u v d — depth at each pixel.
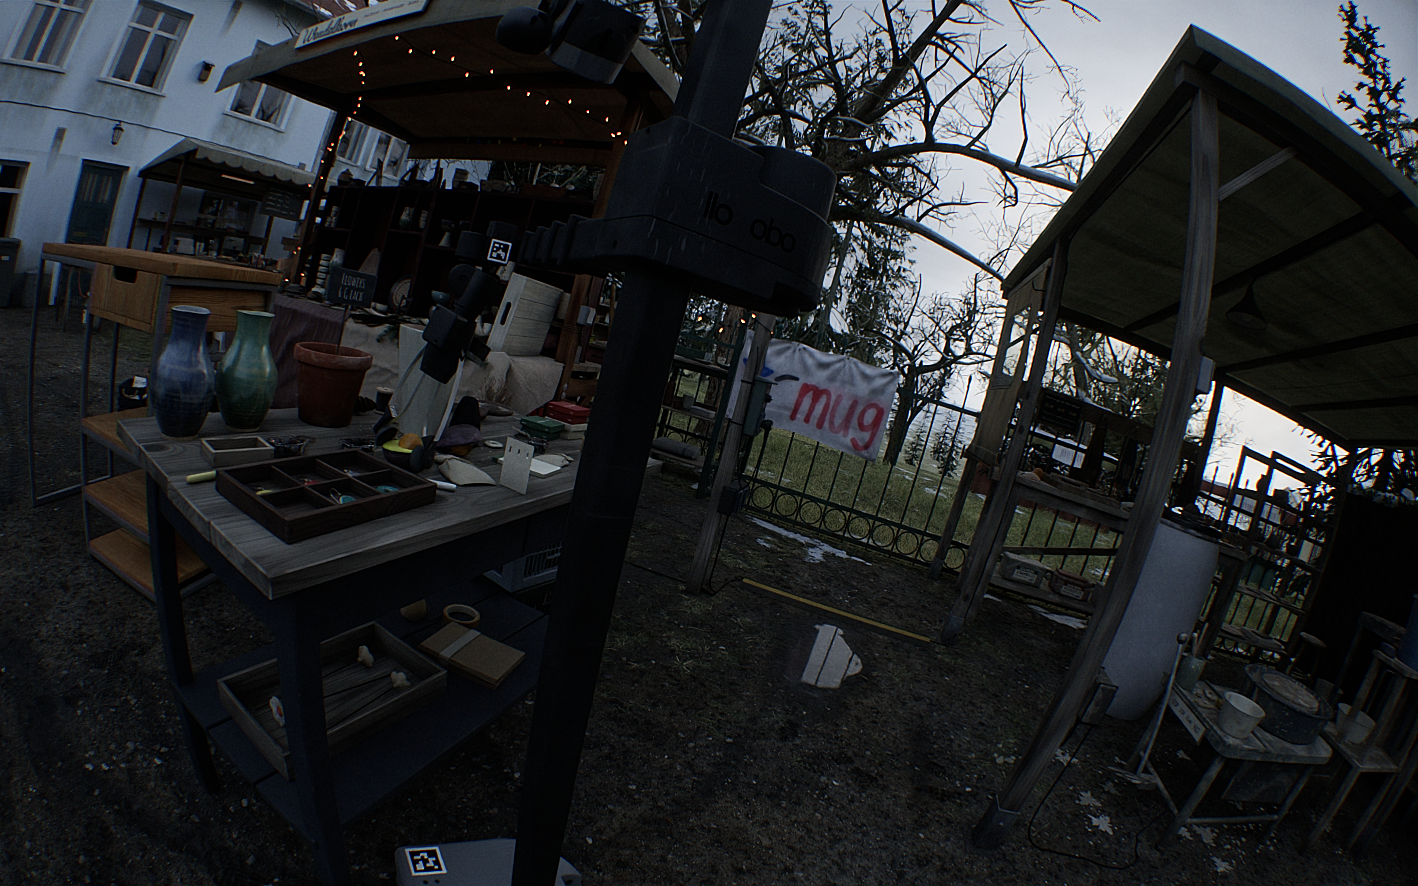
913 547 4.263
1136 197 1.699
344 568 0.507
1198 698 1.339
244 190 6.504
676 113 0.367
